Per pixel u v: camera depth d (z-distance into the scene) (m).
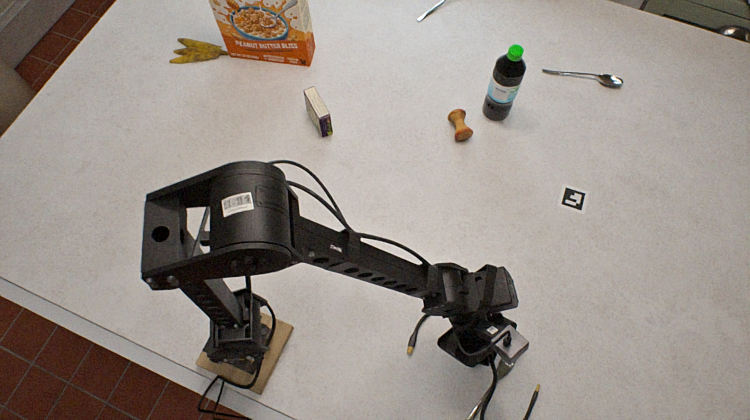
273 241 0.417
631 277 0.993
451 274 0.746
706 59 1.213
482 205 1.059
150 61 1.225
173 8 1.296
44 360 1.655
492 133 1.131
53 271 1.009
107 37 1.259
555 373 0.921
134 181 1.091
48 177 1.097
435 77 1.196
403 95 1.176
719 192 1.067
